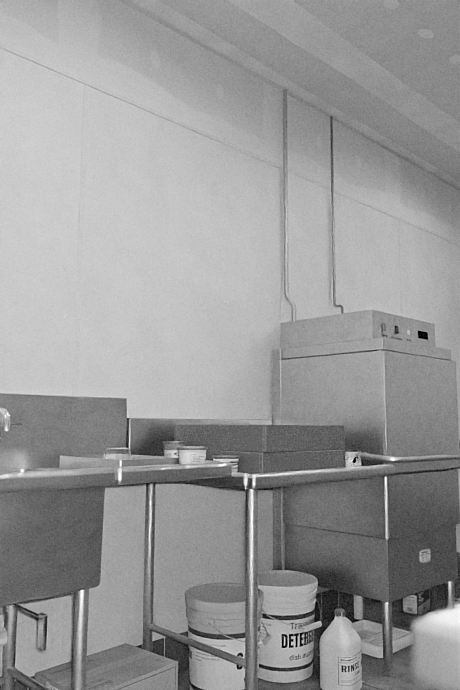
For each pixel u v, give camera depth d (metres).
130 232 2.702
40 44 2.483
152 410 2.697
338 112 3.758
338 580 2.815
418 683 2.543
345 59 3.215
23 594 1.597
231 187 3.167
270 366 3.248
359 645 2.497
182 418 2.769
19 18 2.430
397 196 4.317
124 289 2.653
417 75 3.359
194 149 3.012
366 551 2.727
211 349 2.970
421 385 2.930
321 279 3.622
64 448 2.355
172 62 2.968
